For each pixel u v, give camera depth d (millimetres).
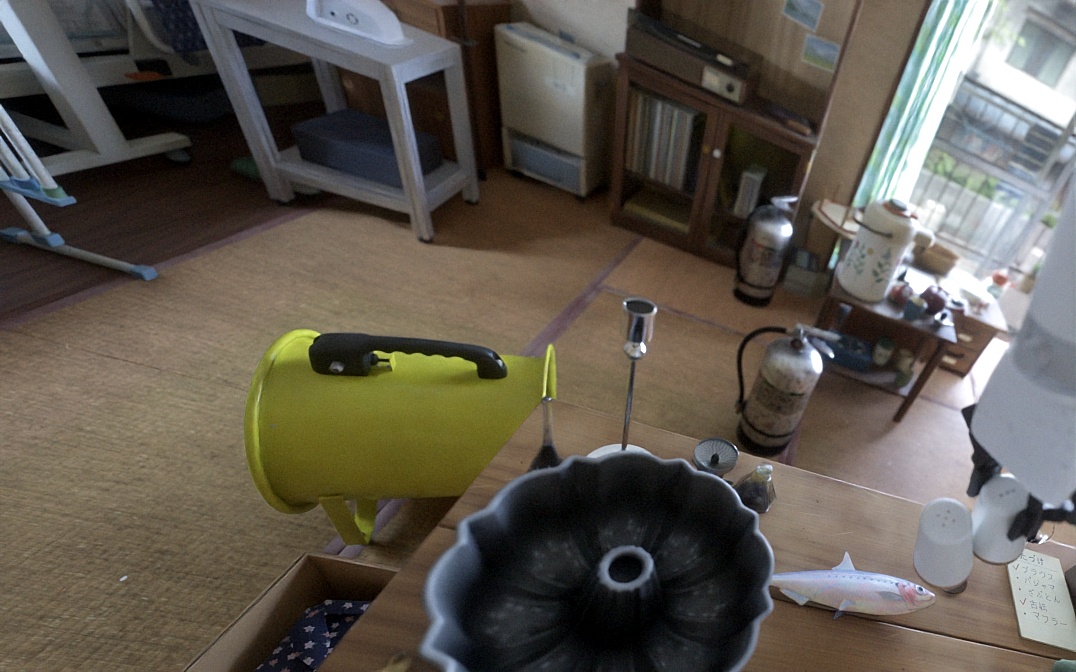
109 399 1009
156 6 1349
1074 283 256
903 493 1728
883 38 2020
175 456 985
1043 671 609
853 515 667
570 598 442
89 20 1304
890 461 1820
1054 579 725
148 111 1576
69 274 1151
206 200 1450
